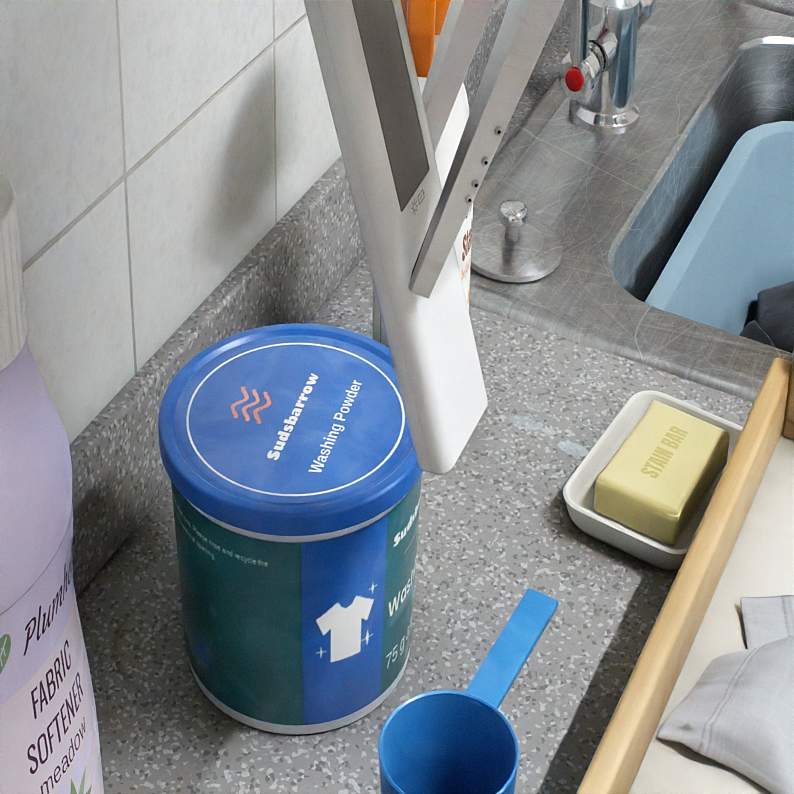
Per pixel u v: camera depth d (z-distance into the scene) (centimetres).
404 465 74.8
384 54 59.8
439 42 63.9
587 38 115.3
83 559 84.7
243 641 76.3
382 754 70.3
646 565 88.1
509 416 97.3
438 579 86.8
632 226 114.0
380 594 76.7
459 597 85.9
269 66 94.7
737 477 82.8
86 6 77.0
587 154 120.1
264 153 96.3
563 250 110.4
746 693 74.0
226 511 72.8
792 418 90.4
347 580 75.0
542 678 81.8
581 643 83.6
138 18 81.3
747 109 137.4
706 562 78.2
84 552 84.6
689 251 120.9
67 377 82.0
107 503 85.8
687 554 78.5
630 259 114.8
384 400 78.6
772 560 83.7
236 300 94.4
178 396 78.4
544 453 94.8
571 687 81.3
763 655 75.2
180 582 79.9
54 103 76.3
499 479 93.0
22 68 73.5
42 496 59.5
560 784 76.7
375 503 73.4
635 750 71.2
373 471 74.7
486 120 60.0
